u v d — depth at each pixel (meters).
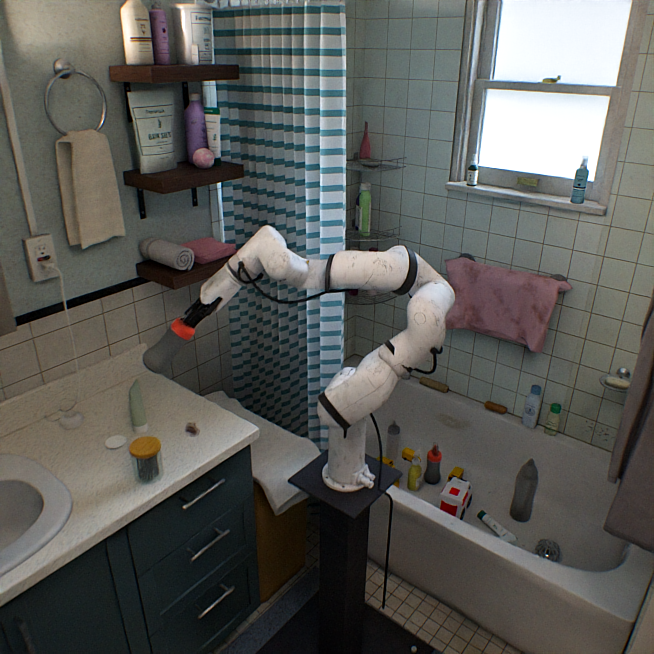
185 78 1.496
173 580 1.552
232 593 1.792
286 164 1.671
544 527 2.223
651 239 1.872
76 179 1.467
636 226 1.888
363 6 2.227
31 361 1.577
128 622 1.447
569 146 2.012
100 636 1.394
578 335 2.140
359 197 2.418
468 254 2.313
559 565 1.719
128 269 1.747
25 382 1.580
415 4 2.110
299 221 1.726
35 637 1.230
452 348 2.523
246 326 2.075
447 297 1.252
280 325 1.929
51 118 1.395
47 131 1.443
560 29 1.945
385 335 2.743
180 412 1.669
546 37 1.981
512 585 1.778
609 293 2.017
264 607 2.037
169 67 1.450
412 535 1.994
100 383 1.752
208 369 2.129
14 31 1.317
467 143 2.218
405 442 2.698
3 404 1.529
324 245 1.677
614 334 2.053
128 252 1.730
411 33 2.158
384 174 2.446
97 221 1.558
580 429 2.261
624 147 1.832
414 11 2.122
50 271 1.521
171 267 1.728
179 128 1.746
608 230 1.949
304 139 1.636
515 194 2.080
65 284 1.600
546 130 2.043
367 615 1.991
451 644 1.911
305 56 1.502
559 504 2.303
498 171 2.185
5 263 1.454
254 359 2.094
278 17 1.541
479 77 2.148
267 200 1.763
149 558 1.443
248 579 1.828
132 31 1.440
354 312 2.803
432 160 2.282
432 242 2.408
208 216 1.933
